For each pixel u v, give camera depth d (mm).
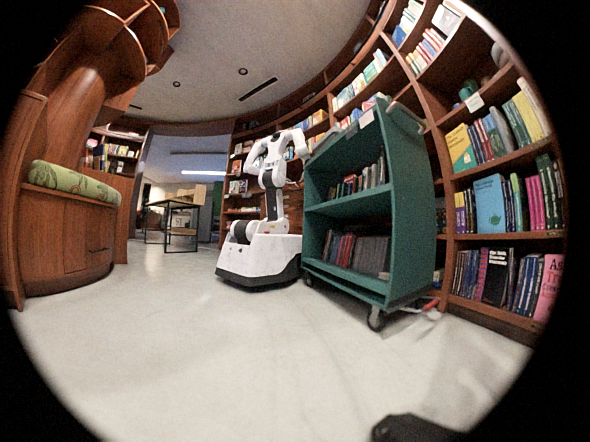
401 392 174
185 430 94
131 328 347
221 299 798
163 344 340
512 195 195
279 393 243
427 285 507
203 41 1253
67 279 327
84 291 392
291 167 2426
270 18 1024
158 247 2176
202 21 933
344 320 613
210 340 432
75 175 369
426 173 557
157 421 87
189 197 2492
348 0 645
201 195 2299
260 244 1020
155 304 574
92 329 231
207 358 339
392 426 72
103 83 523
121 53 487
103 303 398
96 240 568
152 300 601
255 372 315
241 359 364
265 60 1724
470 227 414
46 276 194
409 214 485
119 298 498
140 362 227
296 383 278
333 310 724
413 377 205
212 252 2421
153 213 7099
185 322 506
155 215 7301
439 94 560
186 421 117
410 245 477
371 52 1004
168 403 145
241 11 893
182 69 1668
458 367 149
